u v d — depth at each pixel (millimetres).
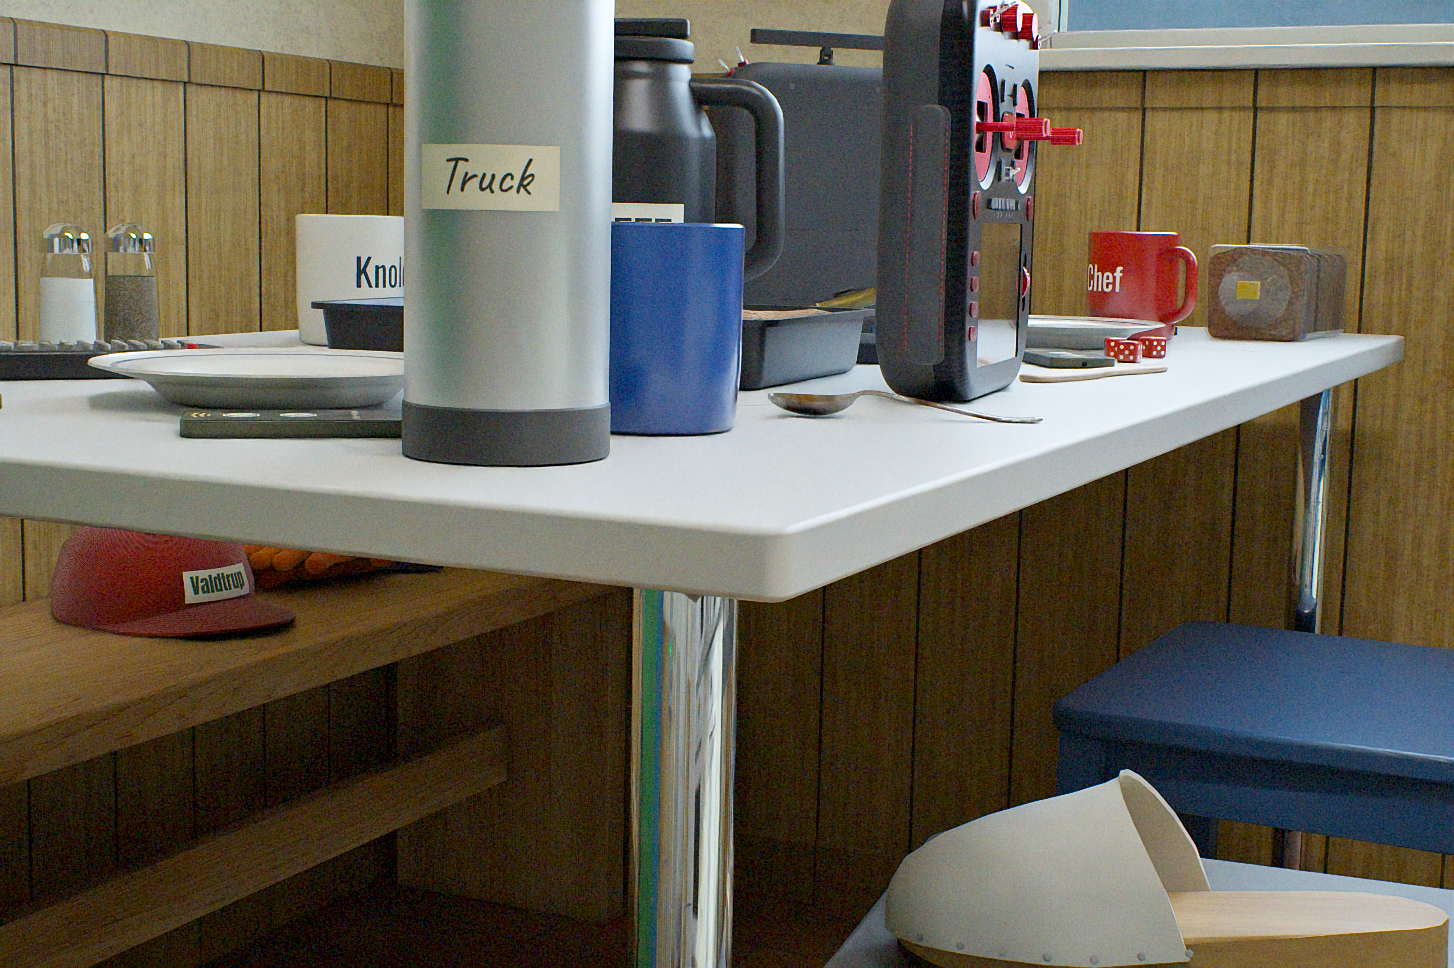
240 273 2188
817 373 1254
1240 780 1525
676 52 1562
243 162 2178
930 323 1076
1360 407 2104
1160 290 1757
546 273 780
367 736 2468
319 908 2396
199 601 1809
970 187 1069
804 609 2413
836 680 2404
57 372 1135
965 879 980
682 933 736
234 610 1809
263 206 2214
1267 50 2077
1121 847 955
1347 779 1486
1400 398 2085
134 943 1827
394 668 2509
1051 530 2266
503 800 2405
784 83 1687
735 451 856
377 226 1459
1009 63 1146
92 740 1521
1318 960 929
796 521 659
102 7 1970
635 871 743
